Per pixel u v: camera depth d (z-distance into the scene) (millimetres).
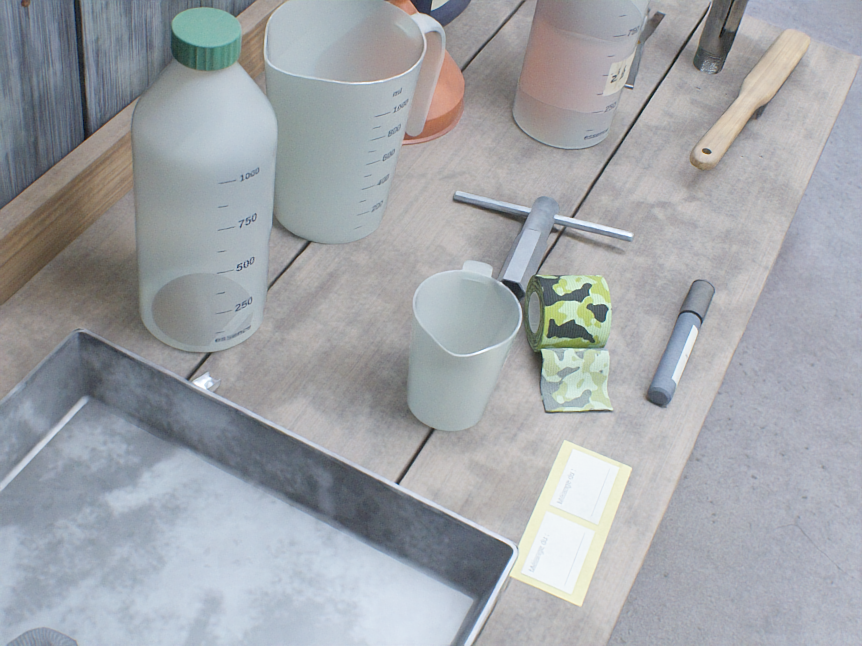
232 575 750
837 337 2206
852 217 2454
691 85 1192
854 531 1907
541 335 888
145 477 791
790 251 2355
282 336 895
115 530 761
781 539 1878
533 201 1039
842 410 2083
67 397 812
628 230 1029
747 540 1868
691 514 1888
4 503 764
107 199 954
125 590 734
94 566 742
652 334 947
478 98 1131
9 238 853
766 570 1834
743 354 2145
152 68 979
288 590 748
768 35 1275
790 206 1081
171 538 762
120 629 716
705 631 1747
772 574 1831
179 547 759
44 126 879
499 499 820
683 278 997
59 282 903
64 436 805
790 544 1873
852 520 1921
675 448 871
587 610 769
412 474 824
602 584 784
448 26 1208
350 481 764
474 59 1175
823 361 2159
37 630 681
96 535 757
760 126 1159
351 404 860
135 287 910
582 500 827
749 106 1116
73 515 765
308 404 854
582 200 1059
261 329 897
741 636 1749
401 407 864
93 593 729
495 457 844
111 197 959
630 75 1183
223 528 772
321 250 963
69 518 763
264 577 752
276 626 730
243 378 863
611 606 774
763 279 1009
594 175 1075
